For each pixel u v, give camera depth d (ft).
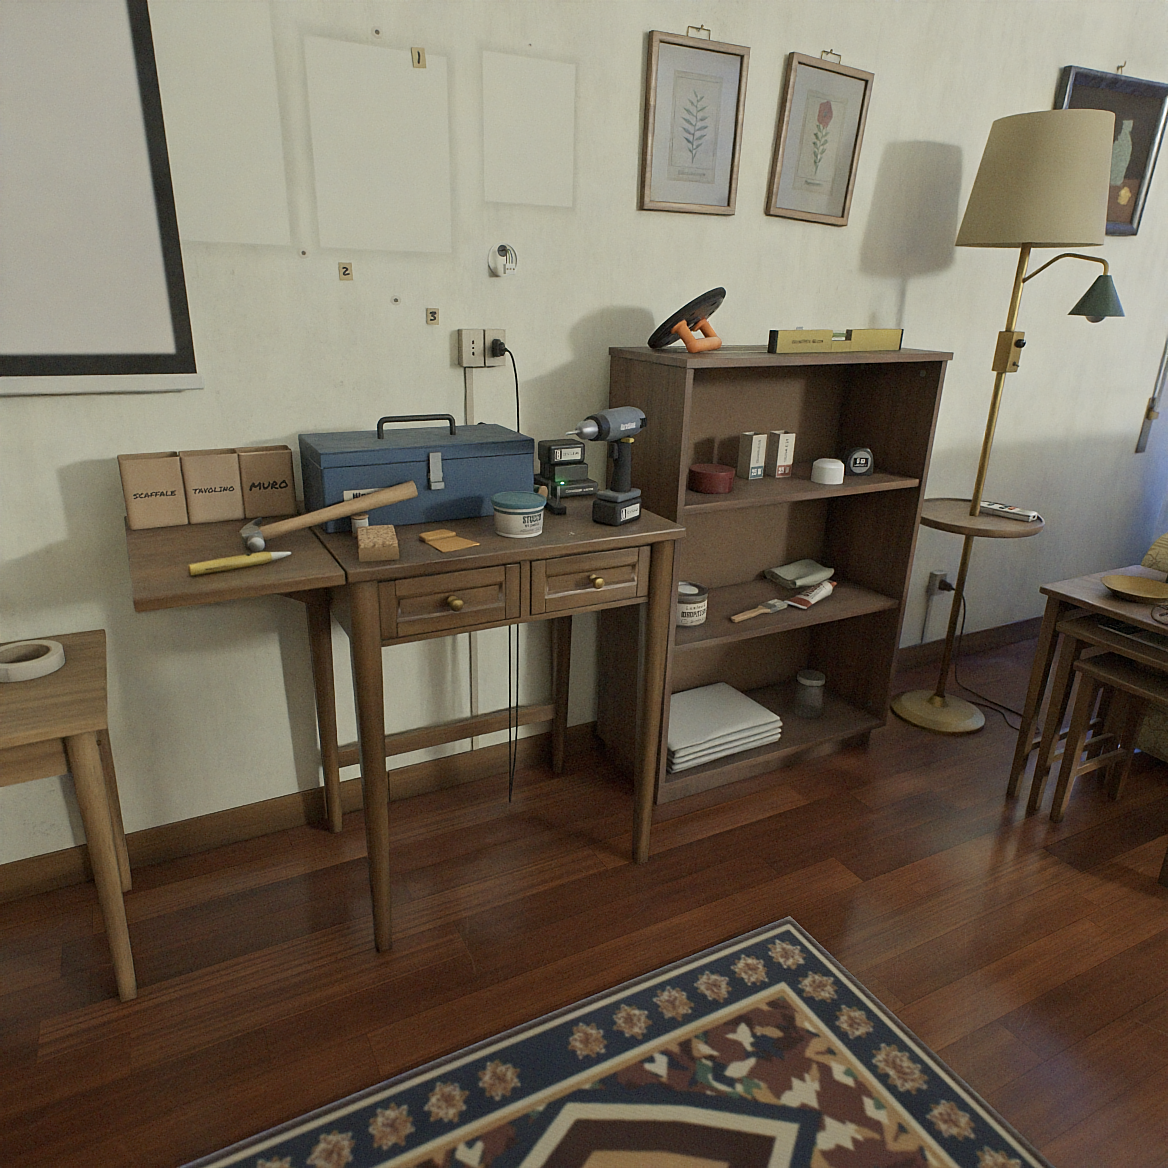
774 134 6.436
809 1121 4.193
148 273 4.707
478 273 5.706
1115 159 8.196
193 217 4.851
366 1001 4.828
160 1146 4.026
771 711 7.671
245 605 5.664
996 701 8.549
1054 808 6.603
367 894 5.652
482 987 4.940
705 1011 4.791
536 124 5.584
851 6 6.408
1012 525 7.309
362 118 5.097
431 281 5.578
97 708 4.261
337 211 5.187
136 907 5.498
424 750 6.670
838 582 7.591
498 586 4.806
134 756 5.633
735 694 7.471
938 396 6.602
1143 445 9.968
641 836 5.929
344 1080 4.361
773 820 6.545
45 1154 3.987
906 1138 4.129
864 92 6.632
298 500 5.612
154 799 5.785
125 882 5.596
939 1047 4.647
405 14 5.039
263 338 5.212
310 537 4.763
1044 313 8.478
